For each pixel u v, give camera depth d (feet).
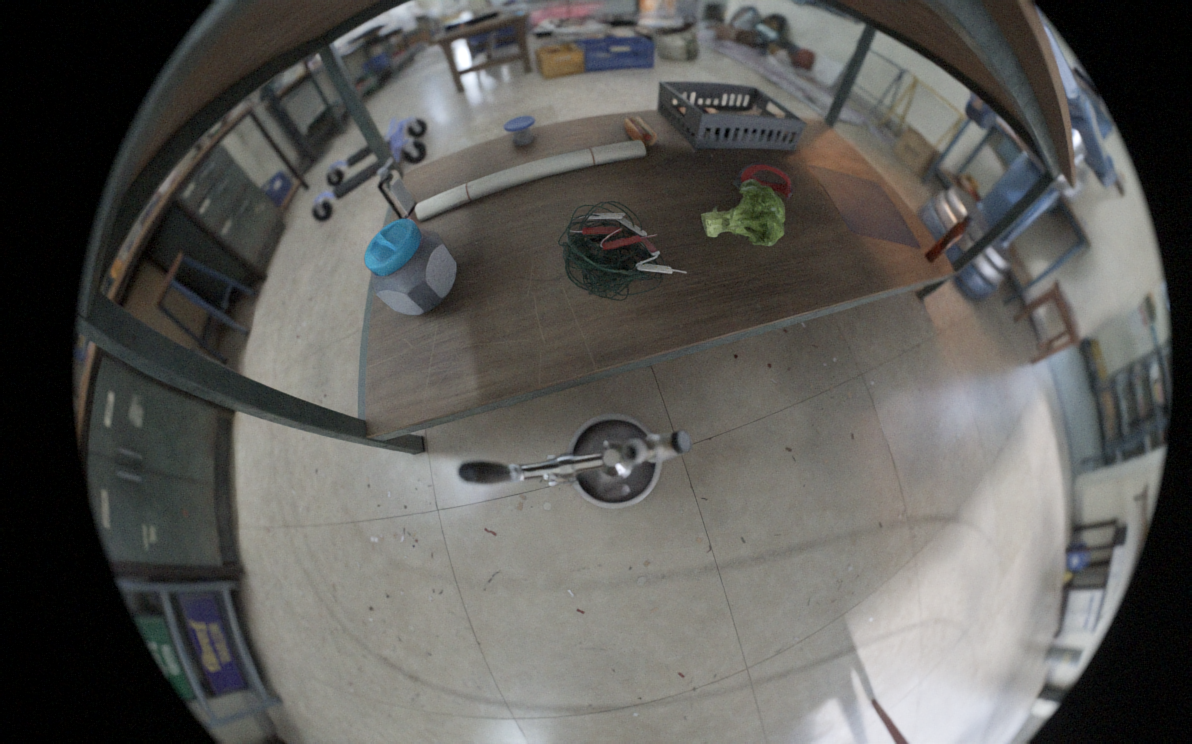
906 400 2.242
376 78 5.829
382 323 1.720
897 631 1.436
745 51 6.070
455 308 1.746
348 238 3.021
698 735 1.263
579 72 4.693
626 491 1.553
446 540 1.867
